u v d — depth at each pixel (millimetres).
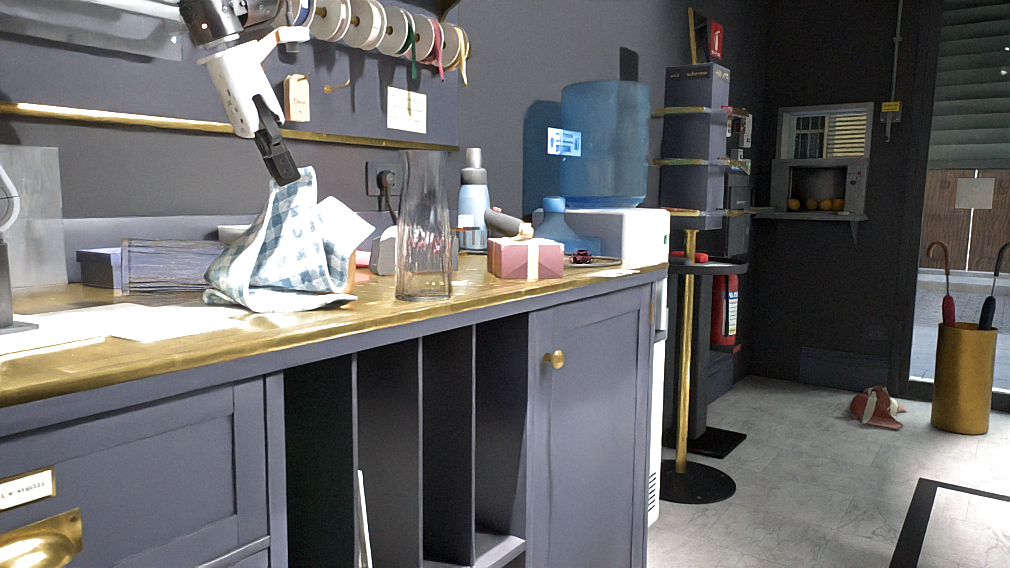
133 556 655
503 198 2067
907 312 3795
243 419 734
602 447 1432
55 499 598
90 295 996
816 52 3894
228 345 690
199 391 691
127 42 1155
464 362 1085
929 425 3383
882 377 3846
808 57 3919
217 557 726
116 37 1141
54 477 594
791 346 4117
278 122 930
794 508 2469
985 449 3079
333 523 923
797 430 3279
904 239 3761
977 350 3201
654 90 2855
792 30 3952
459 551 1129
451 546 1137
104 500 630
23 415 549
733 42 3568
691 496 2523
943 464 2899
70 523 603
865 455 2981
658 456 2276
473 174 1720
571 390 1308
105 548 635
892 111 3674
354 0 1423
